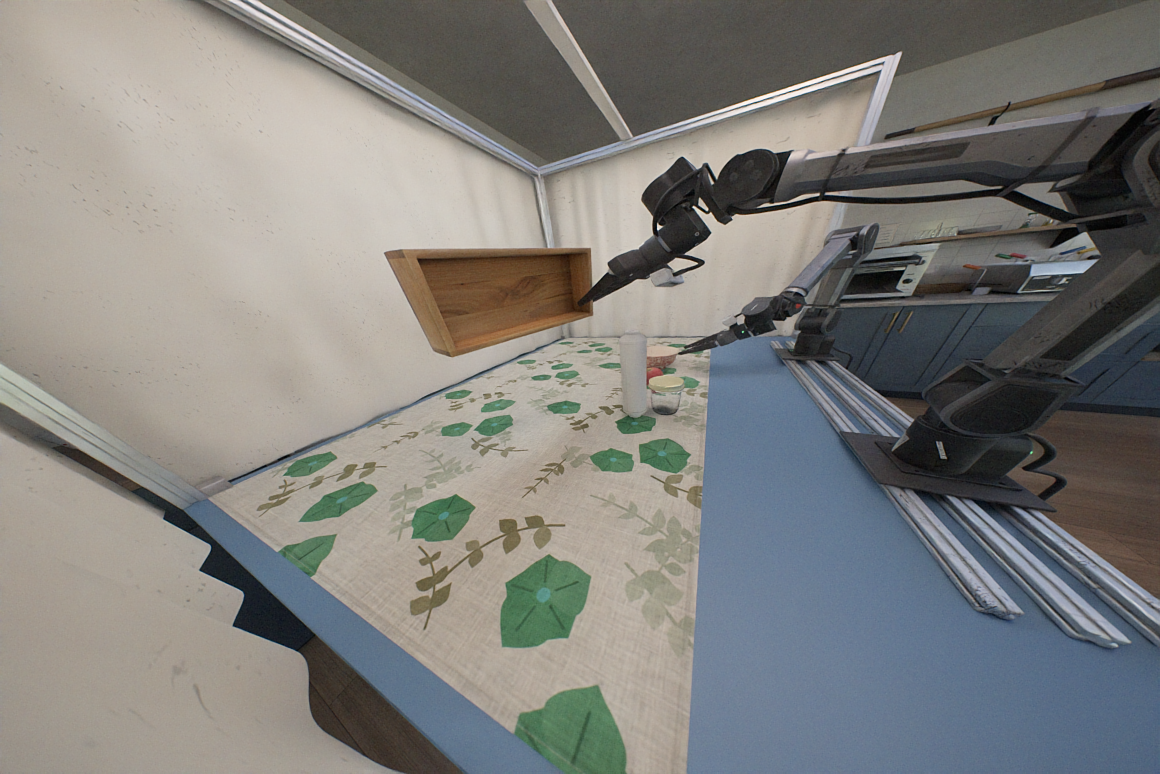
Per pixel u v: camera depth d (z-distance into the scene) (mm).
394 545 335
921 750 164
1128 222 216
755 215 990
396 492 428
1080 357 240
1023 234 1630
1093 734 164
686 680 201
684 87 1445
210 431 477
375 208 657
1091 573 231
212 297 462
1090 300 225
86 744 82
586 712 190
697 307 1244
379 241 677
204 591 259
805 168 272
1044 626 212
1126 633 205
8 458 238
